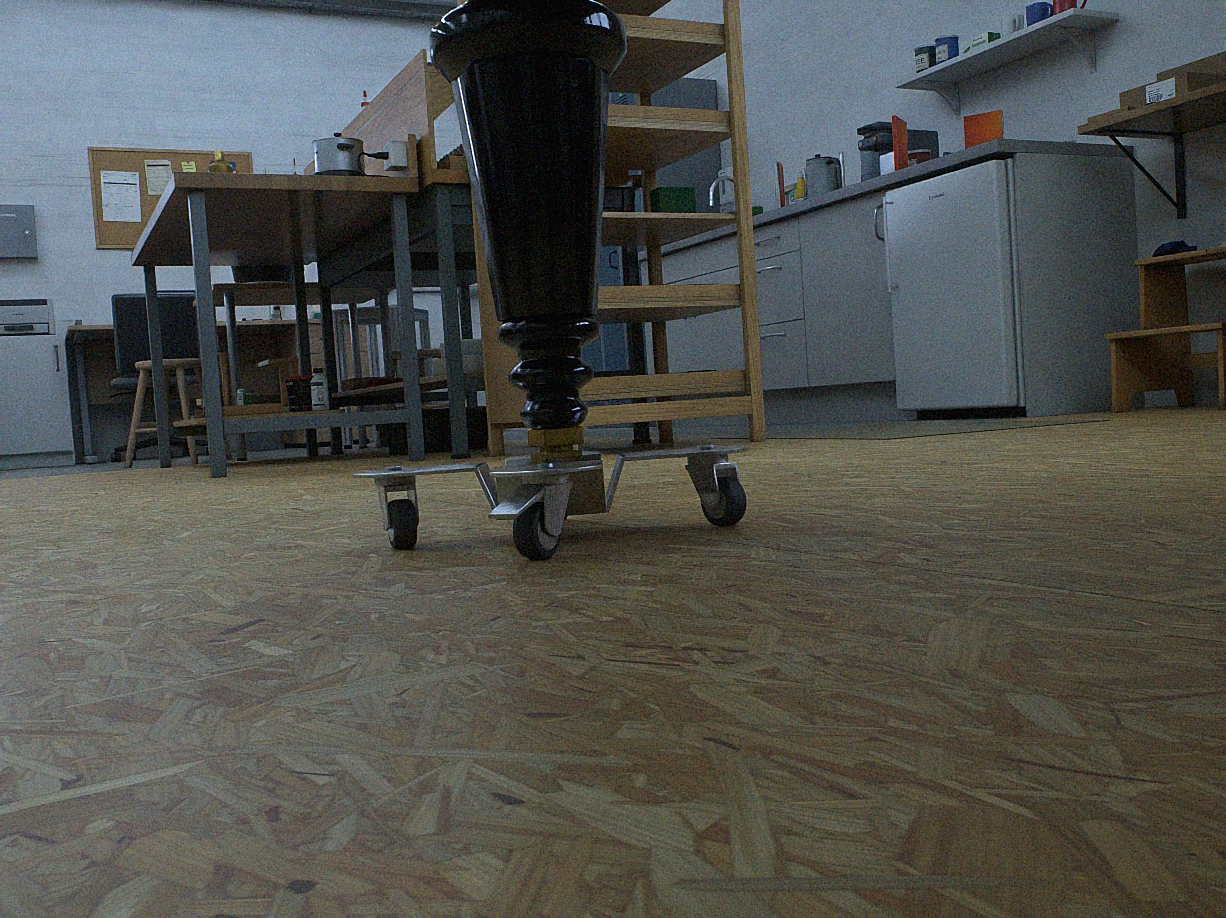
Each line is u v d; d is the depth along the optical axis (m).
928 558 0.873
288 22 7.456
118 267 7.030
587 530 1.233
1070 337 3.918
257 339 7.235
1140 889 0.293
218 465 3.310
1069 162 3.908
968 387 3.975
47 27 6.847
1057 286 3.889
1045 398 3.871
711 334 5.508
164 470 4.336
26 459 6.423
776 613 0.694
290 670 0.624
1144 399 4.079
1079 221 3.931
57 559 1.300
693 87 6.301
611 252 6.480
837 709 0.476
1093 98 4.173
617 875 0.323
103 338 6.837
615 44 1.128
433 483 2.302
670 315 3.503
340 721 0.510
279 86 7.435
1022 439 2.476
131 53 7.049
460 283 5.119
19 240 6.714
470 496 1.865
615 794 0.391
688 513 1.344
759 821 0.357
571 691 0.537
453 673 0.591
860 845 0.333
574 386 1.159
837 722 0.458
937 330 4.088
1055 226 3.883
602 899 0.308
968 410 4.853
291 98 7.469
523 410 1.167
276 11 7.422
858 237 4.490
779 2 5.798
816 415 4.930
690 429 5.205
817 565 0.875
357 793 0.410
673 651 0.608
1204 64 3.735
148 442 6.515
